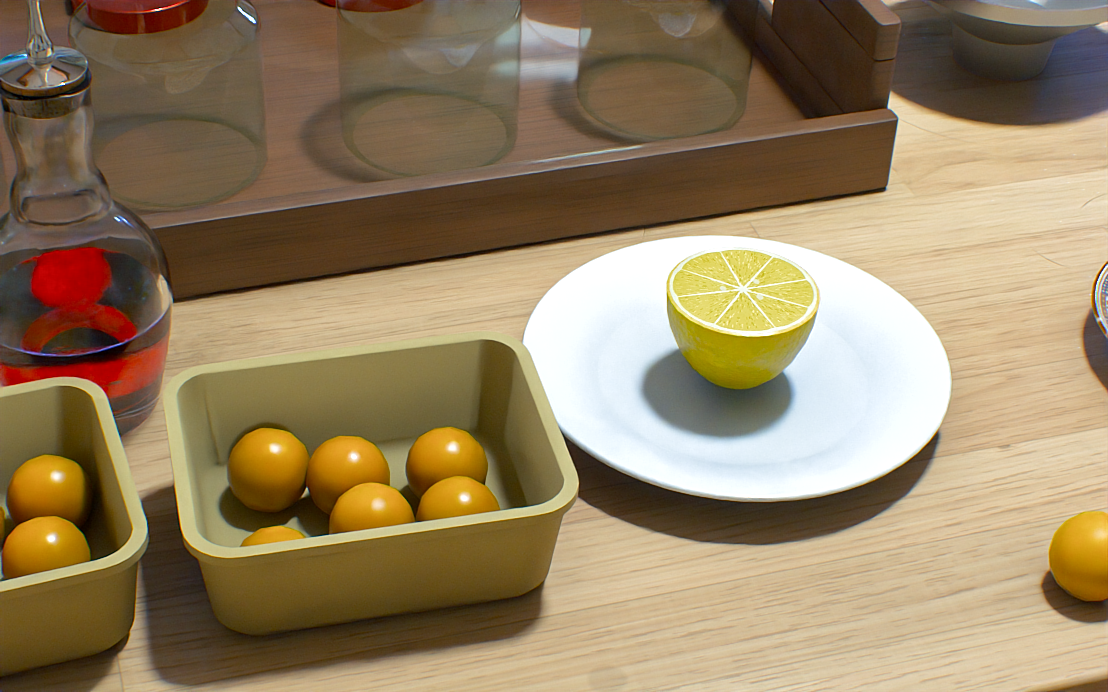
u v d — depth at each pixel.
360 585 0.640
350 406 0.707
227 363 0.690
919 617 0.667
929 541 0.697
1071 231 0.859
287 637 0.651
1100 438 0.746
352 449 0.679
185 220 0.779
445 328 0.790
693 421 0.736
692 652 0.651
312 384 0.699
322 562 0.627
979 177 0.893
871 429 0.729
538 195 0.822
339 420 0.709
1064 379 0.775
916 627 0.663
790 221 0.859
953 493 0.718
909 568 0.686
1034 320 0.806
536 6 0.996
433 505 0.662
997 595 0.676
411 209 0.807
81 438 0.687
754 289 0.731
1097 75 0.972
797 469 0.708
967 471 0.728
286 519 0.691
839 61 0.883
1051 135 0.924
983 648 0.656
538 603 0.667
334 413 0.707
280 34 0.965
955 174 0.894
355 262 0.814
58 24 0.967
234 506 0.696
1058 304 0.815
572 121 0.907
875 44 0.846
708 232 0.851
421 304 0.803
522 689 0.636
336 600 0.642
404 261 0.822
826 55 0.895
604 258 0.799
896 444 0.714
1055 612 0.671
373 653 0.647
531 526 0.639
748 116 0.915
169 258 0.785
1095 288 0.791
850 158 0.863
